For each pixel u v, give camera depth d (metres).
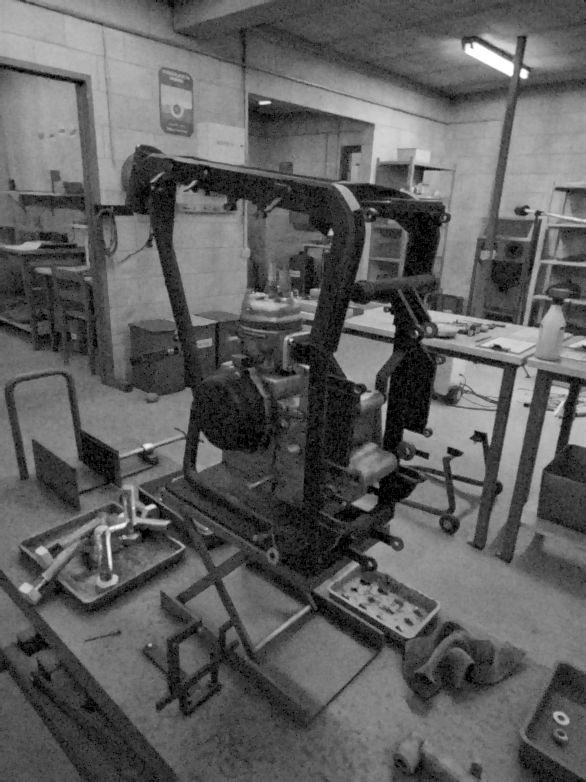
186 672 0.949
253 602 1.124
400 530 2.383
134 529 1.302
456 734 0.866
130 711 0.882
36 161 5.507
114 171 3.656
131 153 3.713
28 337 5.385
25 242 5.400
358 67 5.153
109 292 3.850
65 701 1.350
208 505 0.956
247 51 4.205
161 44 3.680
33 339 4.908
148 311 4.127
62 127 5.012
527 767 0.820
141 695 0.911
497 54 4.684
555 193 5.968
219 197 4.353
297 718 0.869
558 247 6.066
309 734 0.856
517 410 3.913
